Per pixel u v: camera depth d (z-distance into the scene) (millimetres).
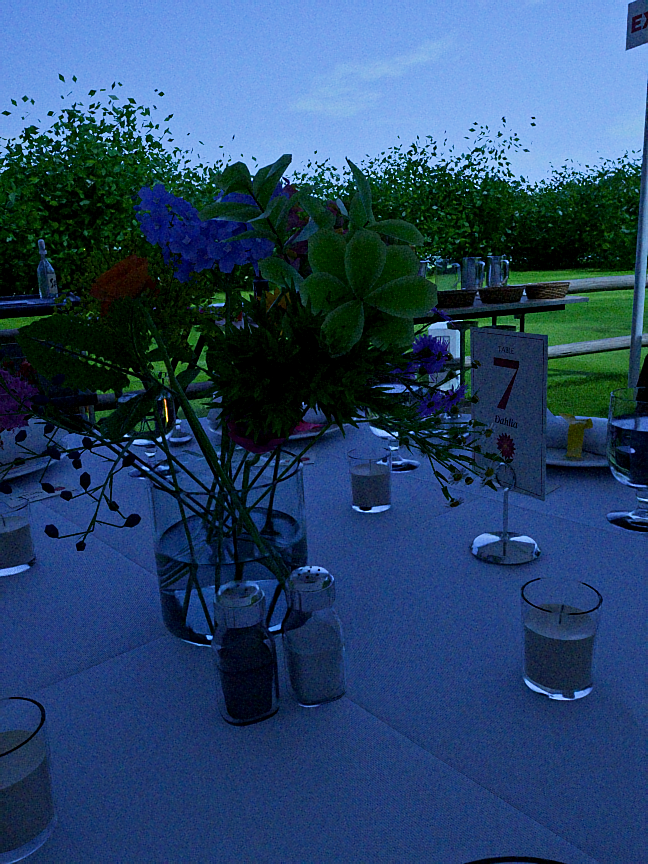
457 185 21231
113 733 447
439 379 4994
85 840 366
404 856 346
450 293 3231
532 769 399
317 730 440
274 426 368
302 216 21426
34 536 778
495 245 23897
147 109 16079
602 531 714
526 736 425
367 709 458
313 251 387
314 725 445
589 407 4396
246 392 374
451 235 21801
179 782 403
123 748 433
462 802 378
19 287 15268
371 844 354
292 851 353
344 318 377
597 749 412
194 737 440
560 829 357
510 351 625
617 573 624
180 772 411
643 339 4899
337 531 749
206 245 566
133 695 485
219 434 1096
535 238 24845
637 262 3409
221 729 446
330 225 409
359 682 487
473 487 861
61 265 15052
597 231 21359
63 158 15282
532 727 433
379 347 376
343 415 388
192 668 513
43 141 13988
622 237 19492
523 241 26422
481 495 833
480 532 727
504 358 633
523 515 766
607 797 376
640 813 365
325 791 390
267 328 384
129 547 735
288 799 386
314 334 358
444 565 657
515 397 630
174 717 460
